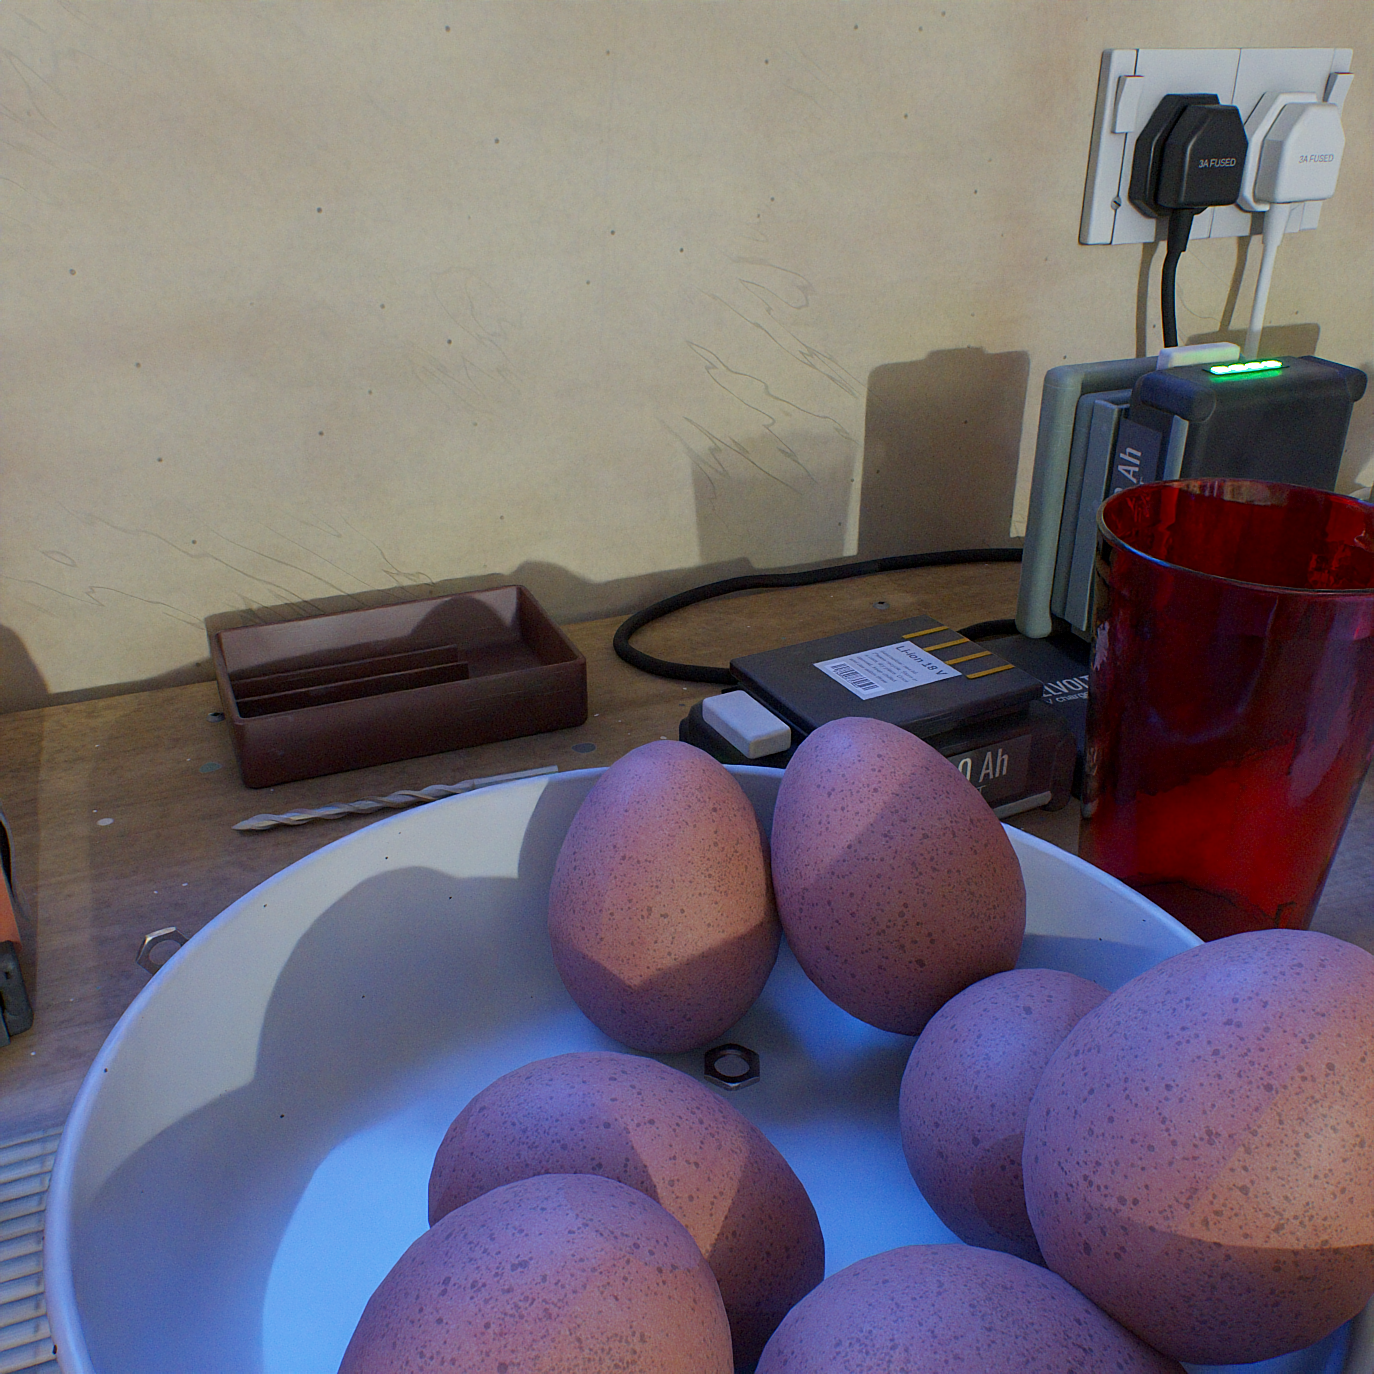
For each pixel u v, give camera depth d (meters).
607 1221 0.198
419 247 0.544
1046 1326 0.206
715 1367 0.195
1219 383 0.456
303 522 0.572
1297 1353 0.242
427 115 0.524
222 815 0.465
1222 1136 0.199
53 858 0.441
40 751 0.504
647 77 0.550
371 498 0.579
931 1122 0.271
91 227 0.496
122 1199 0.258
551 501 0.612
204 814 0.466
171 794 0.477
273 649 0.546
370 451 0.571
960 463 0.691
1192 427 0.454
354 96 0.511
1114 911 0.325
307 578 0.583
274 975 0.317
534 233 0.559
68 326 0.507
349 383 0.556
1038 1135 0.225
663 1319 0.190
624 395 0.604
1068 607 0.529
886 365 0.650
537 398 0.589
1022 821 0.465
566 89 0.540
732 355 0.616
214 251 0.515
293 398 0.549
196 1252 0.275
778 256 0.605
